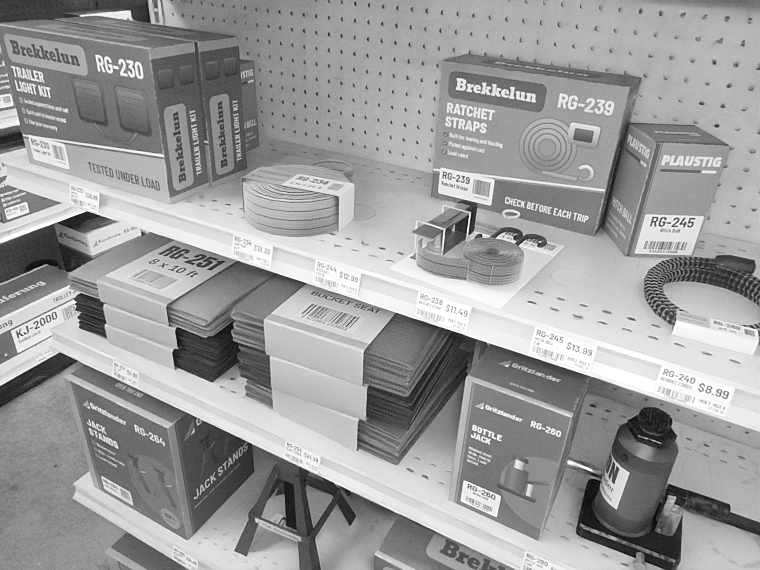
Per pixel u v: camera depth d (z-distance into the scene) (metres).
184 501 1.156
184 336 1.031
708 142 0.715
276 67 1.096
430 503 0.835
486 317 0.664
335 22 1.003
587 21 0.822
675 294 0.701
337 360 0.843
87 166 0.914
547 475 0.735
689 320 0.617
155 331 1.042
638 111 0.894
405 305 0.706
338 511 1.280
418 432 0.937
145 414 1.079
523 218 0.870
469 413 0.754
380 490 0.878
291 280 0.981
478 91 0.825
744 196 0.820
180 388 1.020
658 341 0.614
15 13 2.366
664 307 0.643
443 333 0.927
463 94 0.838
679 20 0.771
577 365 0.620
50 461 2.051
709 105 0.795
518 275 0.686
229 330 1.031
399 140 1.038
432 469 0.889
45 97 0.893
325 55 1.038
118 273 1.080
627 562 0.768
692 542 0.799
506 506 0.790
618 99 0.741
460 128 0.861
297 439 0.930
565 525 0.813
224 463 1.243
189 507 1.176
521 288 0.697
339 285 0.733
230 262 1.135
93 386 1.138
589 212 0.818
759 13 0.730
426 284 0.695
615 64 0.828
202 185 0.907
